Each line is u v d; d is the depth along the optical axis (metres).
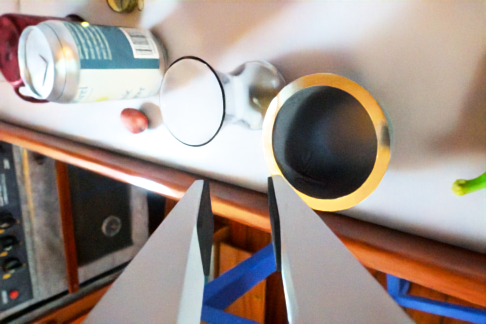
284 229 0.116
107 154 0.461
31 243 1.007
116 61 0.326
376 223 0.285
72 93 0.311
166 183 0.370
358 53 0.267
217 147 0.366
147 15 0.387
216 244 1.612
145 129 0.415
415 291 1.223
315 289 0.092
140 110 0.425
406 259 0.242
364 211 0.289
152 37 0.364
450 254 0.245
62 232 0.992
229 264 1.580
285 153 0.271
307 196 0.249
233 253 1.553
